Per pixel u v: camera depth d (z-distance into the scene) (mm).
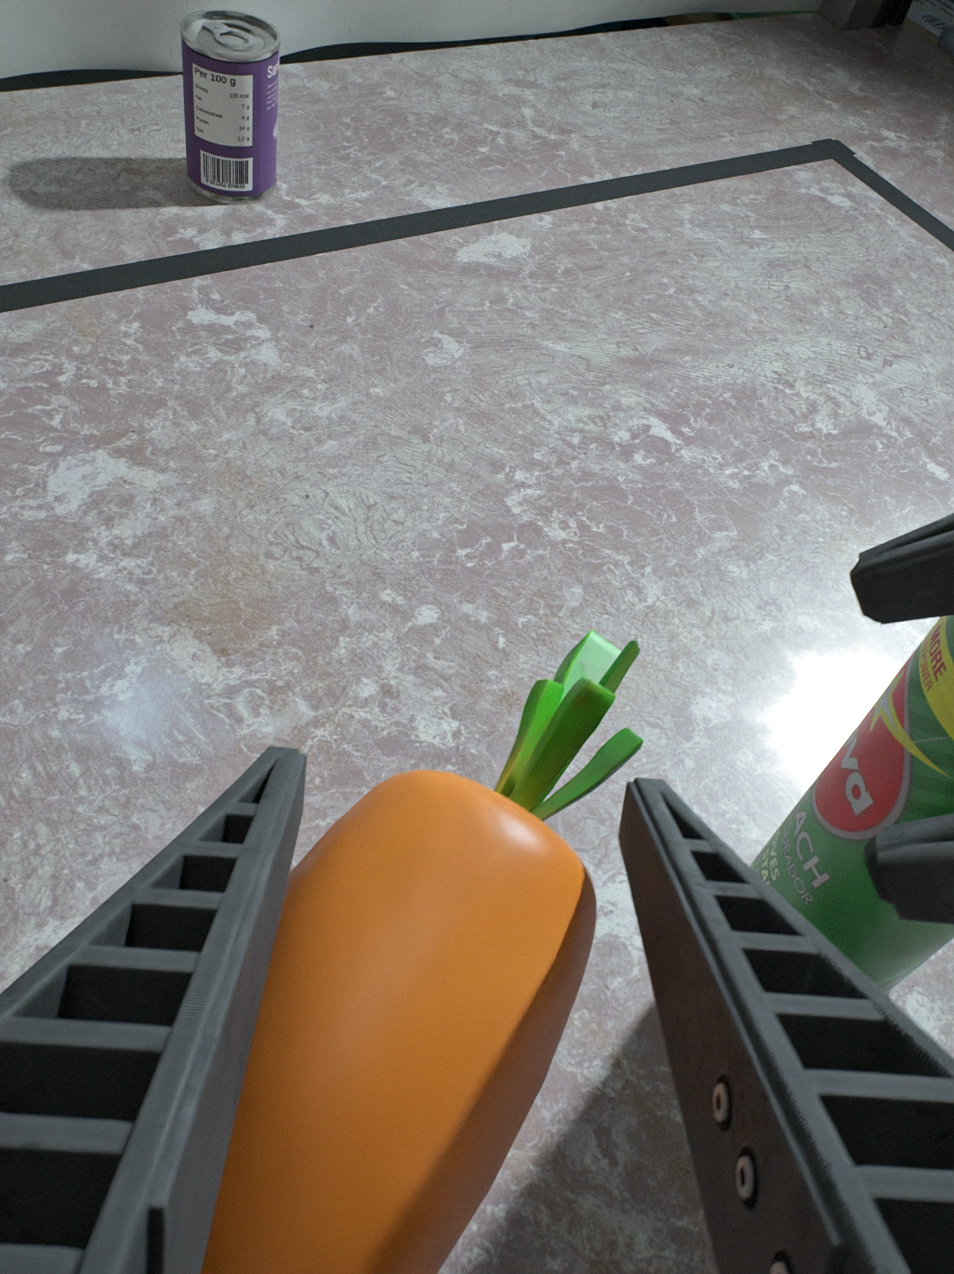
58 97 698
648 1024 383
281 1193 112
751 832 440
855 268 734
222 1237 110
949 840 108
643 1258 336
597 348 628
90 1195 71
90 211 627
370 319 608
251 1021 106
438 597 490
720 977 100
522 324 630
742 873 120
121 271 597
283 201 667
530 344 619
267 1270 110
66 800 398
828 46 969
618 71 863
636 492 556
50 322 561
